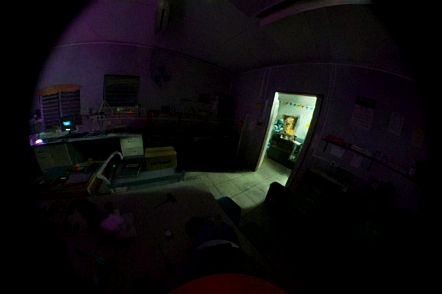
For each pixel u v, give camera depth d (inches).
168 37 44.62
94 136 37.60
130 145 55.76
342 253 21.12
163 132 70.84
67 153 23.21
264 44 47.27
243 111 105.06
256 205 59.52
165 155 28.96
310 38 29.09
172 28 36.36
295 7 15.19
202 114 101.92
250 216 50.96
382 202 15.70
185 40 50.39
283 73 65.14
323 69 42.33
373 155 25.13
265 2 18.18
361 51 16.82
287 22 25.37
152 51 53.43
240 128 111.05
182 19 30.29
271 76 73.88
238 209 35.97
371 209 18.96
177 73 75.09
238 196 65.24
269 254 31.06
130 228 10.55
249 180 85.50
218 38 48.46
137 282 4.68
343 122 40.14
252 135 98.57
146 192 21.07
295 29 27.71
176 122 94.14
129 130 61.16
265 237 25.75
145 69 57.41
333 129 45.43
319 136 52.85
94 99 39.58
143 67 55.64
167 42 50.32
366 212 18.55
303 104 158.31
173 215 18.00
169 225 15.65
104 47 27.48
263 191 73.91
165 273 7.84
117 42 32.28
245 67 87.60
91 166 16.96
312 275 18.99
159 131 71.59
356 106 32.39
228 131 128.59
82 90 29.68
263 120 86.85
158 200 20.25
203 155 104.17
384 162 20.30
